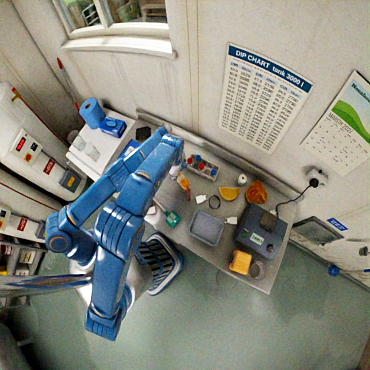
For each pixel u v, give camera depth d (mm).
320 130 517
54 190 1582
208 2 381
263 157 903
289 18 295
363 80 255
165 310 1592
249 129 790
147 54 713
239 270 791
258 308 1515
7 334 942
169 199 1044
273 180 955
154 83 887
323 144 553
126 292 559
